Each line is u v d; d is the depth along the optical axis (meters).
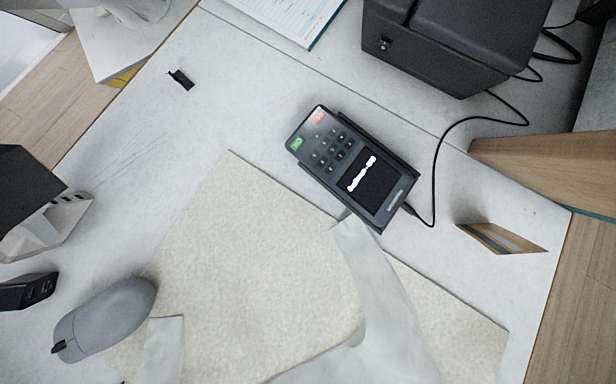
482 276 0.258
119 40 0.541
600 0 0.253
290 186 0.285
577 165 0.156
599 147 0.138
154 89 0.320
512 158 0.216
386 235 0.270
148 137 0.302
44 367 0.239
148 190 0.285
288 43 0.338
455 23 0.199
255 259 0.261
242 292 0.252
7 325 0.249
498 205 0.278
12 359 0.241
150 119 0.309
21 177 0.195
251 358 0.237
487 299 0.252
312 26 0.333
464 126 0.304
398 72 0.325
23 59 1.144
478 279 0.258
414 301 0.249
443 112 0.309
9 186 0.189
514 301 0.252
